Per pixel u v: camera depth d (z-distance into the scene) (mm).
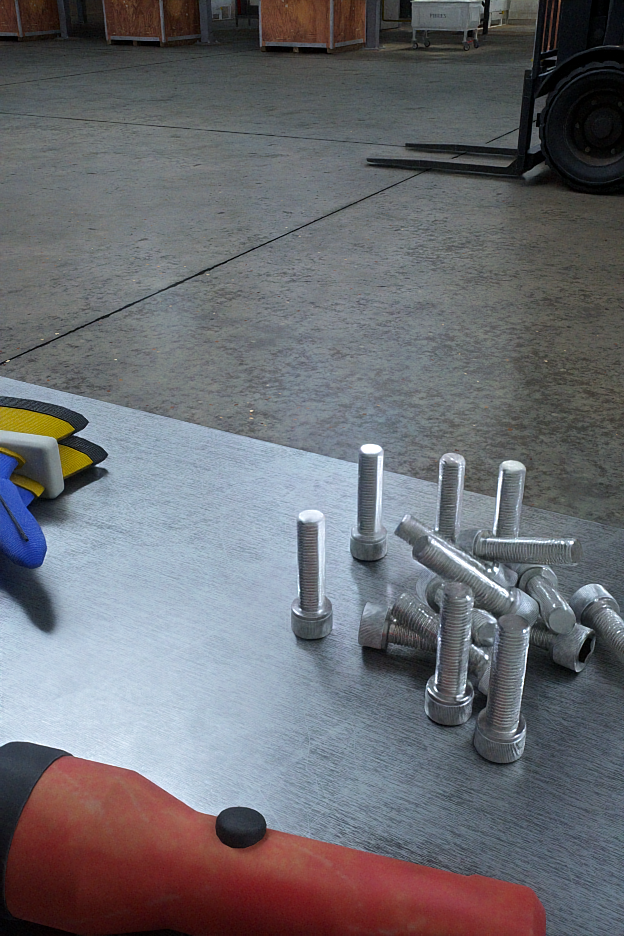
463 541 434
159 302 3650
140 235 4561
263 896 259
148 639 409
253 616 423
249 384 2929
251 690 380
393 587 442
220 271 4015
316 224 4731
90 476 541
